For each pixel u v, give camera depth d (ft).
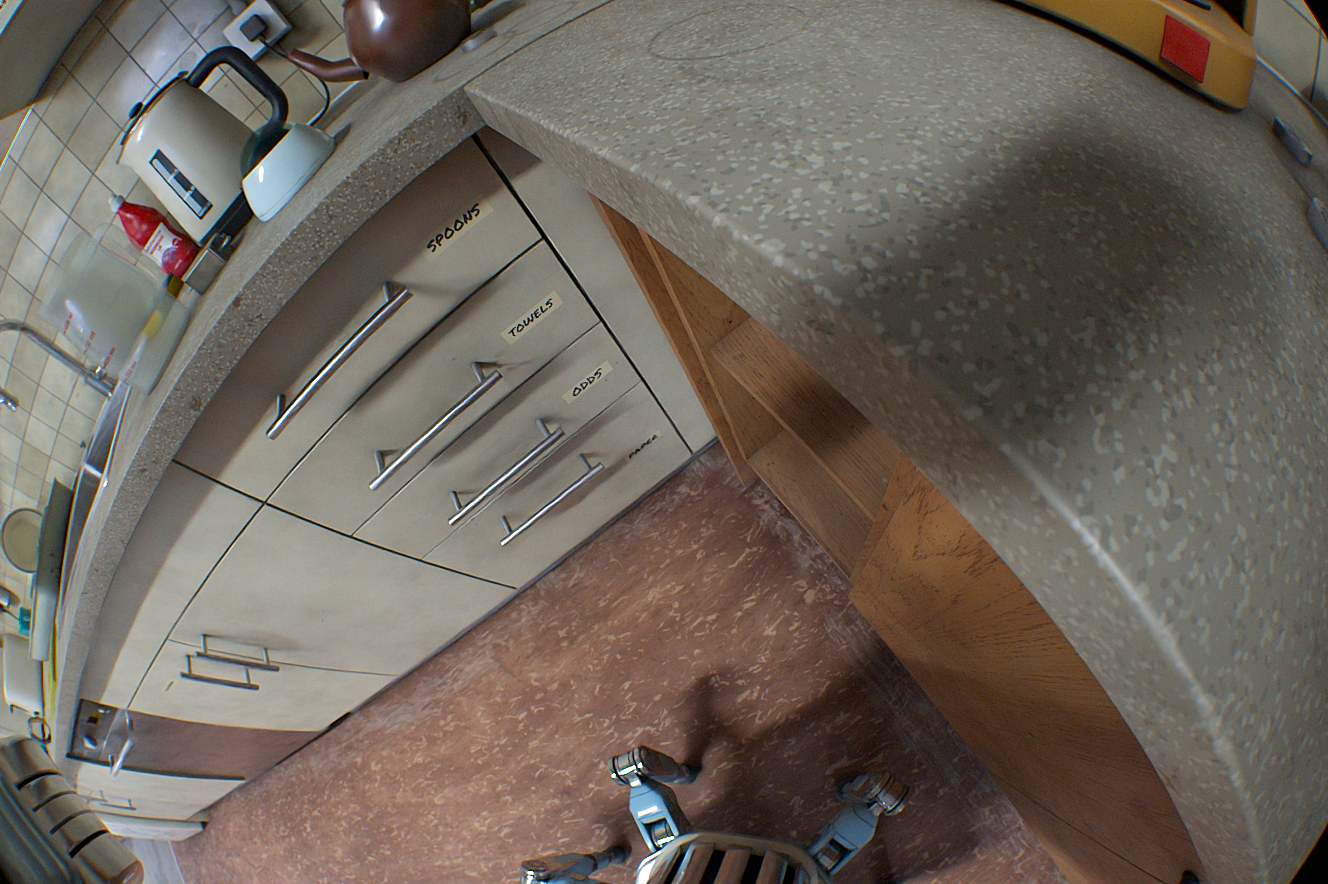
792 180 0.376
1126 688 0.191
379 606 2.350
